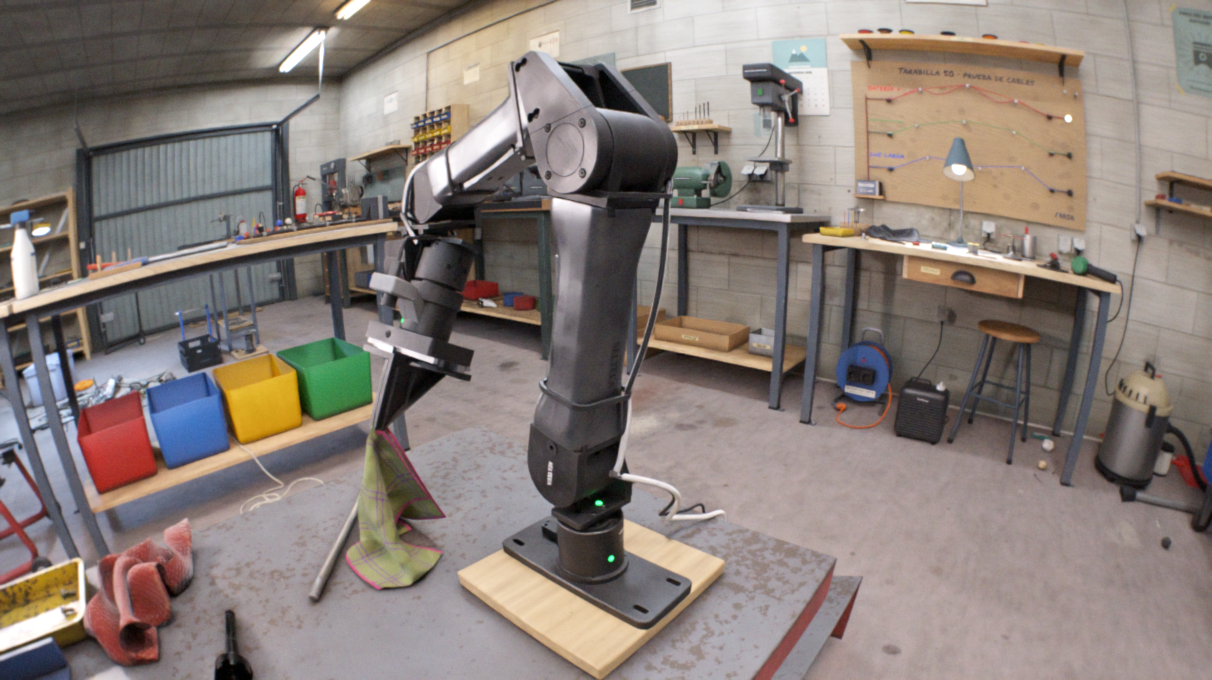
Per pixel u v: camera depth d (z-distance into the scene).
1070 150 1.560
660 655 0.413
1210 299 1.202
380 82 4.841
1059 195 1.662
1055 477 1.533
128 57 2.662
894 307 2.381
